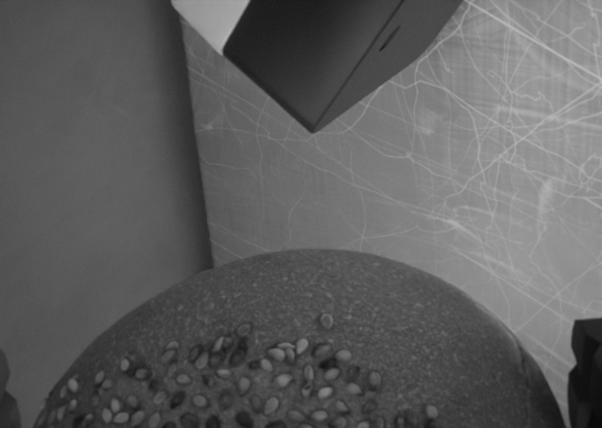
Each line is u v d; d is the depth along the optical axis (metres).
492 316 0.143
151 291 0.422
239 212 0.420
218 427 0.125
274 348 0.128
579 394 0.143
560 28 0.318
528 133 0.340
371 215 0.387
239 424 0.125
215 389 0.127
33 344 0.369
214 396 0.127
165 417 0.127
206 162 0.418
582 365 0.139
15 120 0.342
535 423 0.137
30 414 0.375
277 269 0.136
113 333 0.139
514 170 0.348
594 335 0.136
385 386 0.127
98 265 0.391
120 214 0.396
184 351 0.131
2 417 0.145
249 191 0.413
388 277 0.137
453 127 0.353
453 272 0.380
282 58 0.286
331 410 0.126
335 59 0.277
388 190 0.378
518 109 0.338
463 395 0.131
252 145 0.401
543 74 0.328
